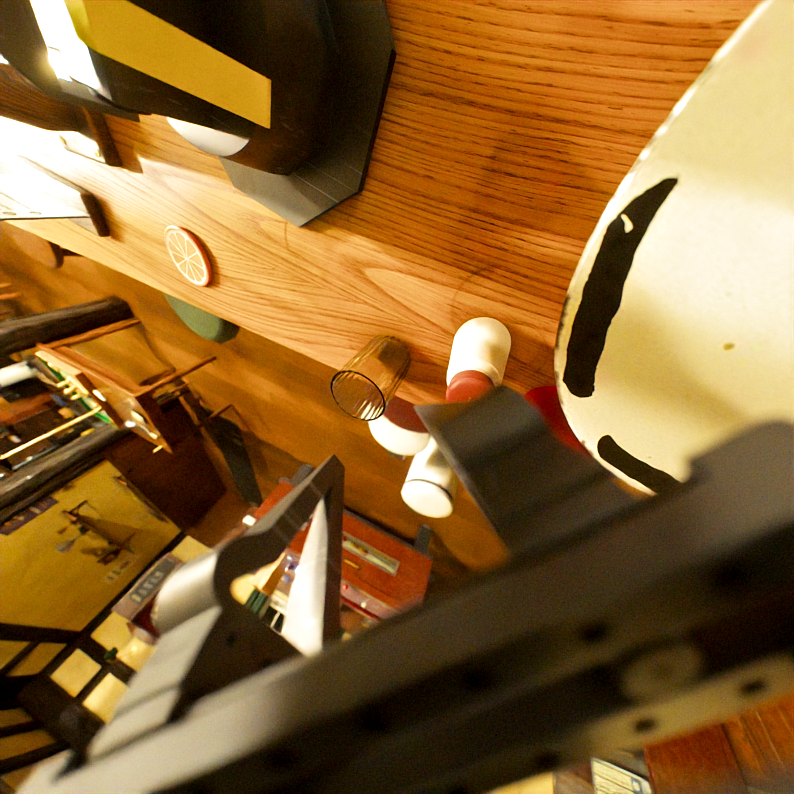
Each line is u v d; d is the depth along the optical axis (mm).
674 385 134
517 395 50
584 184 181
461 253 235
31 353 4763
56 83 121
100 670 3289
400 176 218
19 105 250
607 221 108
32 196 360
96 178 347
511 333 259
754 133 84
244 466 3938
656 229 104
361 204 242
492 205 206
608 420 159
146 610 3758
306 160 227
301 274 313
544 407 248
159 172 304
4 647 2684
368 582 2273
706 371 126
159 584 3916
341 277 295
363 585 2225
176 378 2132
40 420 5757
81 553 3031
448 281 253
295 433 2718
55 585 2906
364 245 264
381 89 185
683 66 141
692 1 130
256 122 160
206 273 362
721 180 92
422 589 2324
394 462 2331
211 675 50
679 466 159
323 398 2172
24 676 2980
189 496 4320
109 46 121
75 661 3304
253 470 3902
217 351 2365
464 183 205
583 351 141
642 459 165
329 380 2006
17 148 370
